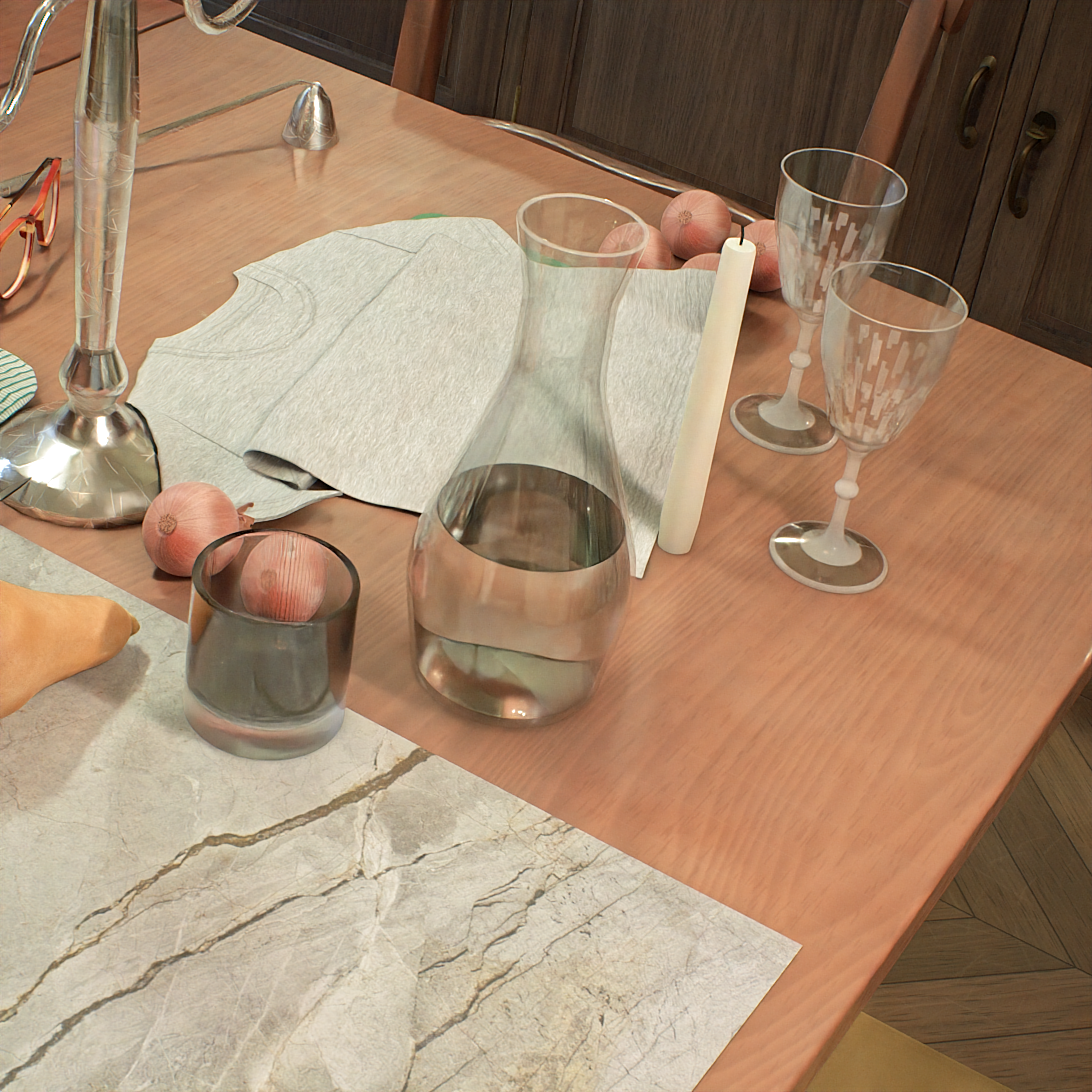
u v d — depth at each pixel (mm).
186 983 880
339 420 1210
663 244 1395
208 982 882
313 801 980
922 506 1265
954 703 1114
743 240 1097
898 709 1103
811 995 929
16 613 958
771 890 979
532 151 1578
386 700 1047
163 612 1074
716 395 1130
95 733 994
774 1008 920
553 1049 882
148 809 959
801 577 1186
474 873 958
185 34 1658
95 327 1108
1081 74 2552
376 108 1598
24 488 1124
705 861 989
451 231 1443
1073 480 1316
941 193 2709
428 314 1324
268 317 1316
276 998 881
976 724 1103
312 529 1152
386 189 1492
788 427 1314
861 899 984
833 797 1039
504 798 1002
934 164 2697
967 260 2728
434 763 1014
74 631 992
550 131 2965
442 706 1050
